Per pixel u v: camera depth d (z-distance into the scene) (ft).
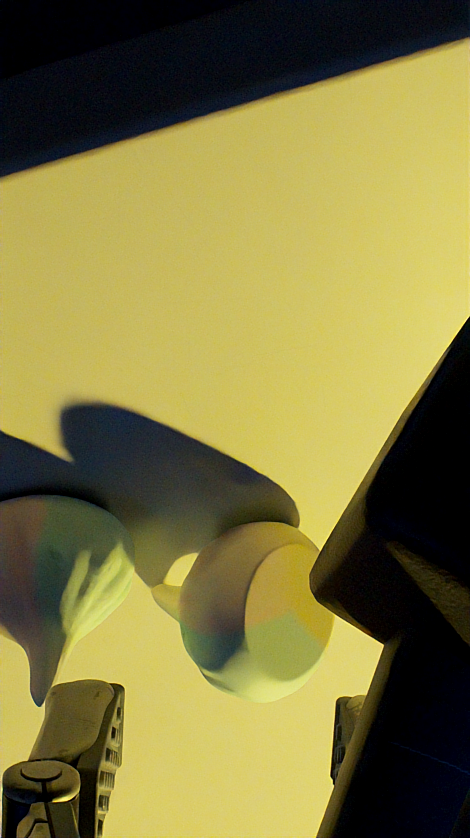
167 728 1.364
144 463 1.067
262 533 1.090
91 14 3.688
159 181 0.869
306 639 1.111
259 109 0.836
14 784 0.785
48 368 0.980
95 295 0.934
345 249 0.926
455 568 0.404
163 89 0.850
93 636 1.233
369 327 0.983
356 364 1.009
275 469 1.088
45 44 3.741
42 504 1.056
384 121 0.852
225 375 1.004
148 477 1.079
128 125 0.844
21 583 1.045
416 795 0.447
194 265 0.923
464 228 0.923
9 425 1.020
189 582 1.084
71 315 0.945
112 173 0.860
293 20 0.852
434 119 0.855
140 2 3.677
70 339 0.962
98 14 3.691
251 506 1.119
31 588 1.044
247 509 1.121
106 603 1.074
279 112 0.839
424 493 0.405
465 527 0.403
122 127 0.844
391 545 0.410
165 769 1.425
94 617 1.071
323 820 0.466
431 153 0.874
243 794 1.483
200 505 1.111
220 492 1.102
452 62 0.825
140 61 0.869
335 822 0.452
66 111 0.863
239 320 0.965
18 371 0.979
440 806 0.448
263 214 0.897
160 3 3.685
